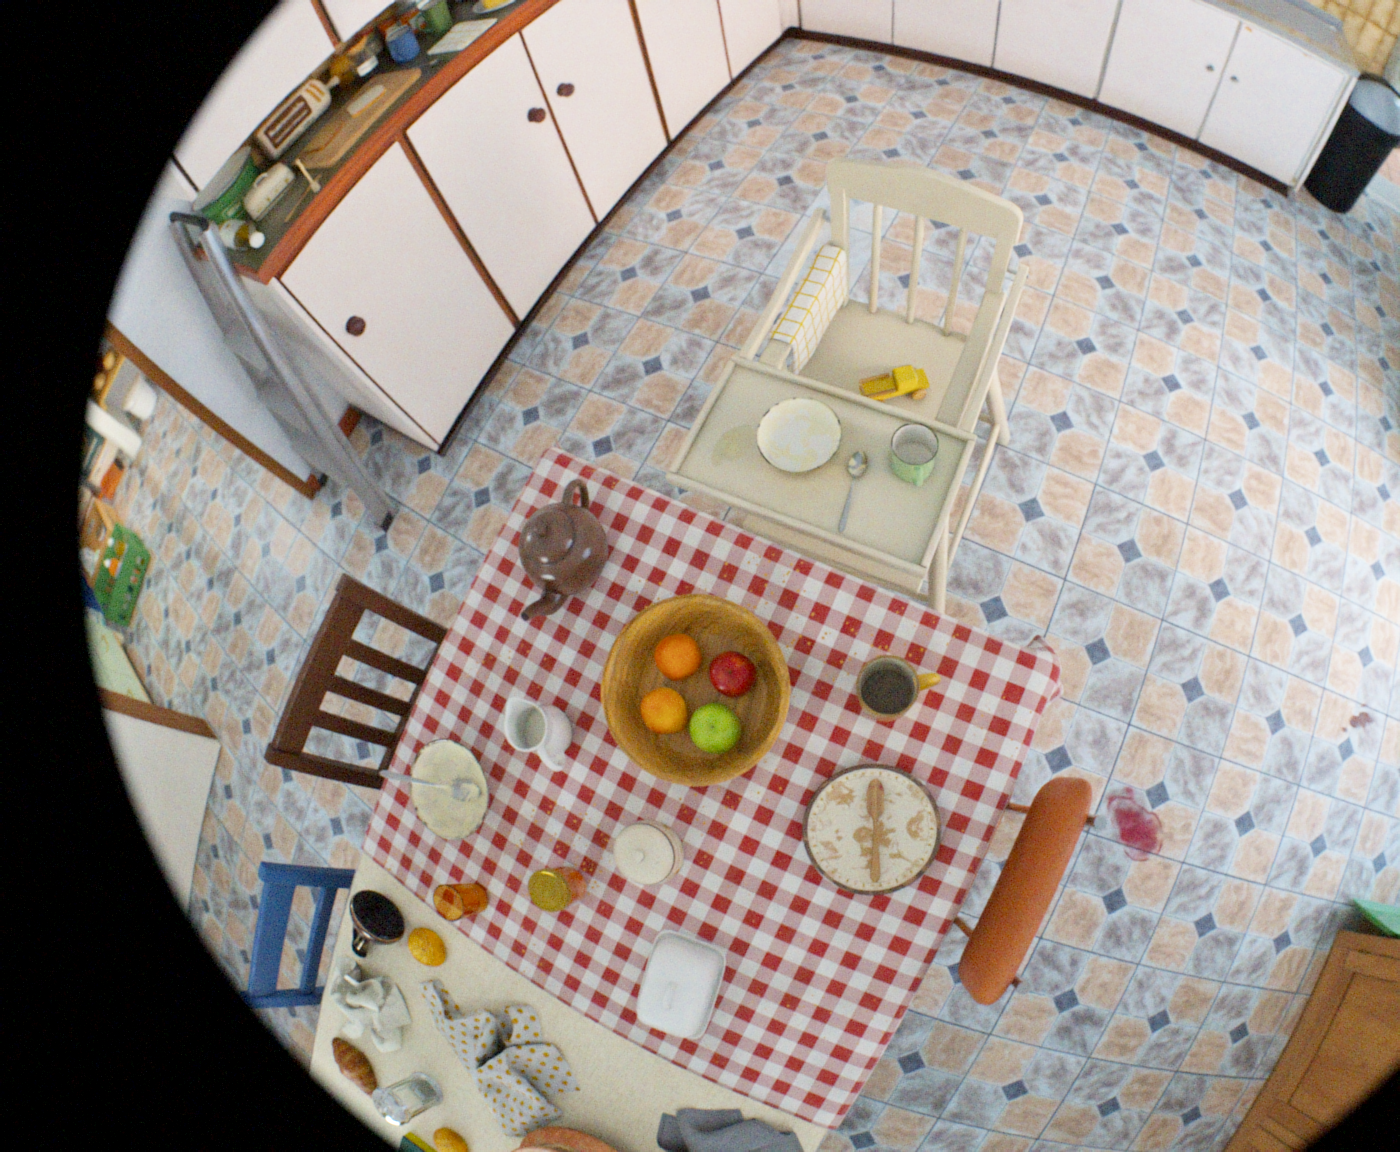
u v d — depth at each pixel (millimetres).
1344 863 1462
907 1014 1413
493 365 2085
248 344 1280
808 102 2545
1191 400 1995
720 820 920
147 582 1857
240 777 1588
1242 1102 1202
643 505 1084
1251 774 1590
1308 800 1546
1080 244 2223
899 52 2663
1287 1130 966
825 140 2441
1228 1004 1347
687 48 2122
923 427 1051
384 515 1865
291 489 1979
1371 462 1911
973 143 2424
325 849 1528
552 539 937
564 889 805
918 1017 1409
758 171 2383
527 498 1097
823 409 1090
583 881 873
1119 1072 1303
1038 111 2515
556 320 2162
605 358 2094
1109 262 2194
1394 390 2016
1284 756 1600
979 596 1798
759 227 2271
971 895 1527
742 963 841
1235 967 1389
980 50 2447
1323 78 1732
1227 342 2076
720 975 827
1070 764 1635
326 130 1132
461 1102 711
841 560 1476
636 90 2008
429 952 796
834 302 1334
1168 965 1416
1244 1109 1189
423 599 1823
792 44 2744
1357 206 2388
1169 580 1796
